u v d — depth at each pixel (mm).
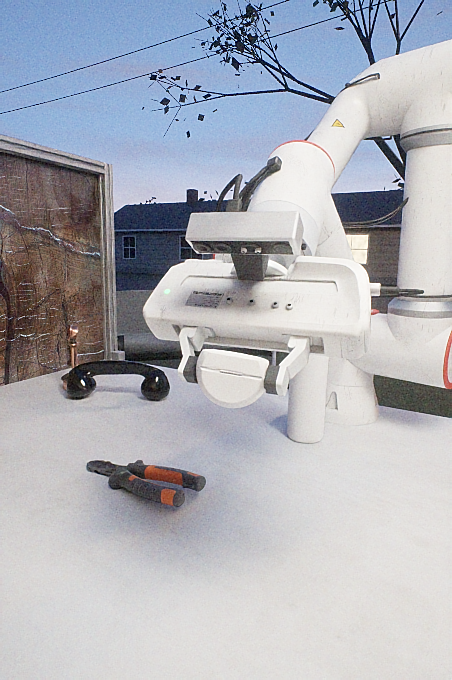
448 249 679
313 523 506
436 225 670
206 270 401
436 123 630
